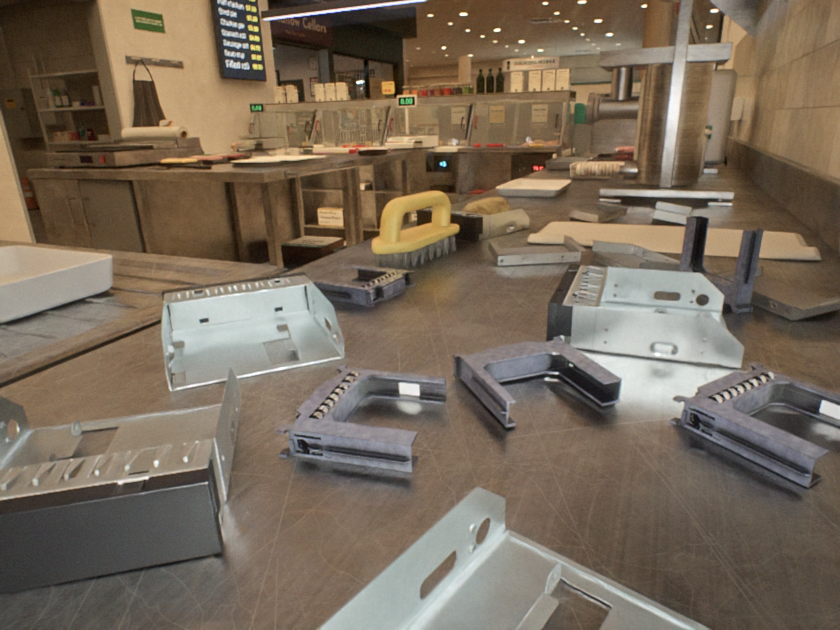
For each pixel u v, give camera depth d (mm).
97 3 4124
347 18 9358
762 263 654
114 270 732
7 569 209
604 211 998
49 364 432
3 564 208
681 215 894
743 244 476
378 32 10814
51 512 206
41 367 427
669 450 294
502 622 194
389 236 649
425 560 192
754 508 249
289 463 292
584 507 253
